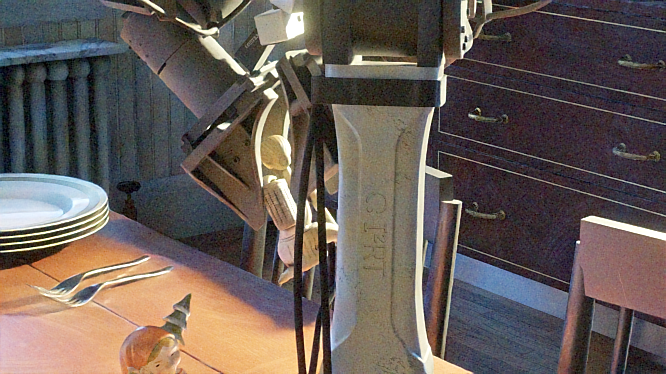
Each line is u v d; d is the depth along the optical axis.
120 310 1.573
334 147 1.187
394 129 0.840
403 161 0.844
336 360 0.861
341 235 0.856
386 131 0.841
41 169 3.961
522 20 3.019
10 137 3.907
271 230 4.541
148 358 1.172
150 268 1.715
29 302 1.596
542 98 3.006
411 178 0.845
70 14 4.082
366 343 0.857
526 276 3.123
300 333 0.852
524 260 3.121
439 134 3.285
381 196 0.846
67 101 4.042
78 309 1.575
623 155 2.786
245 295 1.623
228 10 1.286
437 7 0.826
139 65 4.262
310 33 0.843
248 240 1.906
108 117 4.051
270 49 1.261
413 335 0.857
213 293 1.629
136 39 1.258
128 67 4.241
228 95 1.235
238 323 1.535
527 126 3.053
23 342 1.478
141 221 4.359
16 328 1.517
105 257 1.756
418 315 0.868
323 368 0.856
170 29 1.250
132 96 4.269
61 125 3.970
